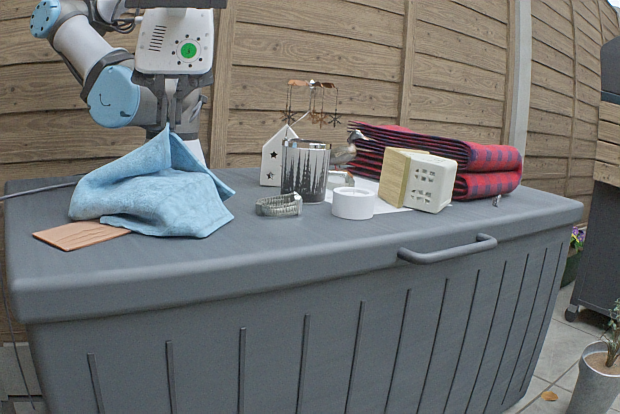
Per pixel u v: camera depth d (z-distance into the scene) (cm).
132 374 47.9
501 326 90.8
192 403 53.1
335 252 58.0
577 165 233.2
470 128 167.5
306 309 59.5
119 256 47.5
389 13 134.8
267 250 53.8
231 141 116.9
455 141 87.7
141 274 45.0
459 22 153.1
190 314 50.5
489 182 90.6
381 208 77.7
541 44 188.2
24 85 85.1
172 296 47.2
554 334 154.1
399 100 143.6
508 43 170.6
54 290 39.9
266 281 53.3
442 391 83.8
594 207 152.9
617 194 143.6
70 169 96.1
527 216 83.7
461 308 79.6
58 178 81.8
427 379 78.9
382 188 84.2
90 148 97.2
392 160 80.9
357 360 66.9
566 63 206.5
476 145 85.6
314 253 56.3
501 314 89.4
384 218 71.8
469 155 84.6
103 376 45.9
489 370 93.4
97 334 44.8
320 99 128.4
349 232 63.2
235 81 113.6
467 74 160.4
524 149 184.8
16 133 86.7
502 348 94.1
